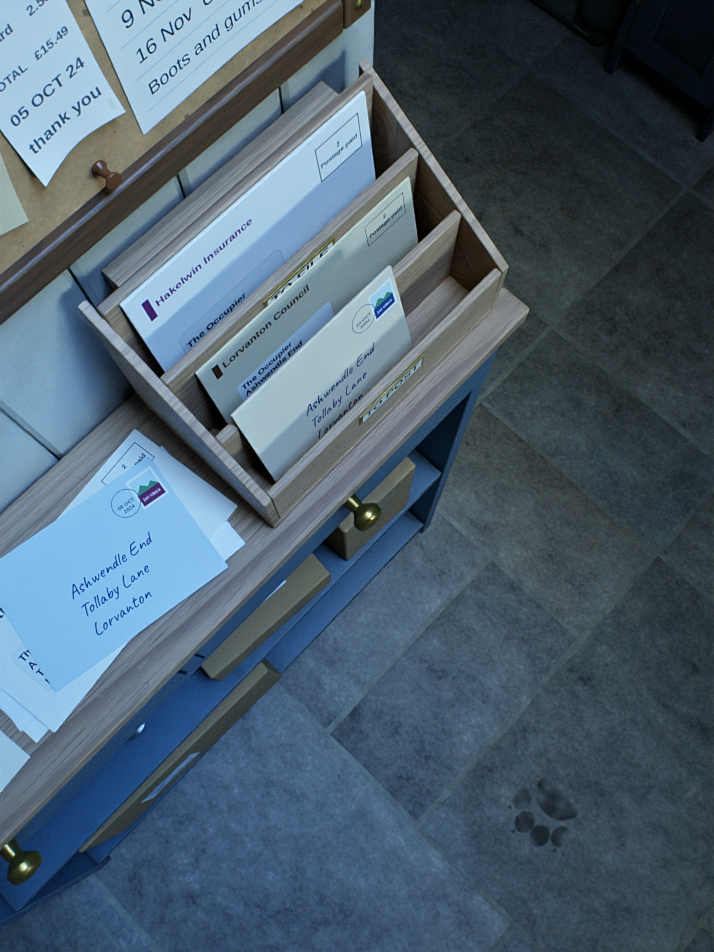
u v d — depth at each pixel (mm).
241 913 1421
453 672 1526
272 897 1428
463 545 1589
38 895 1128
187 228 557
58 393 629
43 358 583
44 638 649
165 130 490
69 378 626
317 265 614
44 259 476
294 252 651
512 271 1744
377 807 1465
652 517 1601
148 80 450
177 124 494
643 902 1421
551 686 1518
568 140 1828
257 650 1128
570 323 1711
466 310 655
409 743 1493
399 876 1435
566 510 1606
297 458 663
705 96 1729
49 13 373
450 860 1442
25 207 448
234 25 470
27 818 629
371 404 635
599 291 1730
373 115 628
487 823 1457
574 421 1654
